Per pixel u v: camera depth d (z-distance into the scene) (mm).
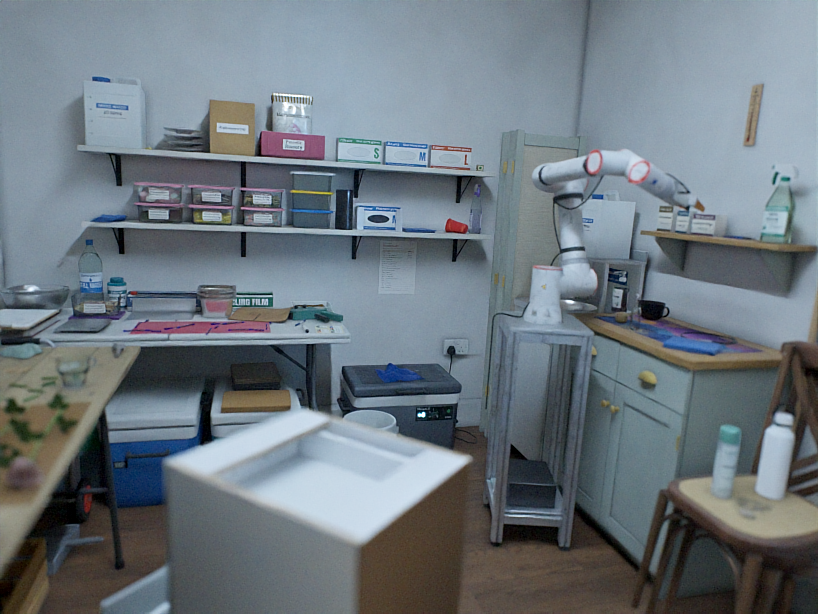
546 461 2882
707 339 2261
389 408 2990
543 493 2399
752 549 1541
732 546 1642
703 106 2509
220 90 2930
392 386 2973
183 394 2755
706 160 2493
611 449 2364
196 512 1144
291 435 1337
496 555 2330
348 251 3252
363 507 1046
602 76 3212
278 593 1050
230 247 3089
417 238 3339
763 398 2051
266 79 2975
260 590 1075
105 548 2246
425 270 3388
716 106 2440
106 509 2512
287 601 1041
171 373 3137
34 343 2289
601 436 2430
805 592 2037
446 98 3226
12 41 2672
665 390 2061
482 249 3453
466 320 3515
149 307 2898
